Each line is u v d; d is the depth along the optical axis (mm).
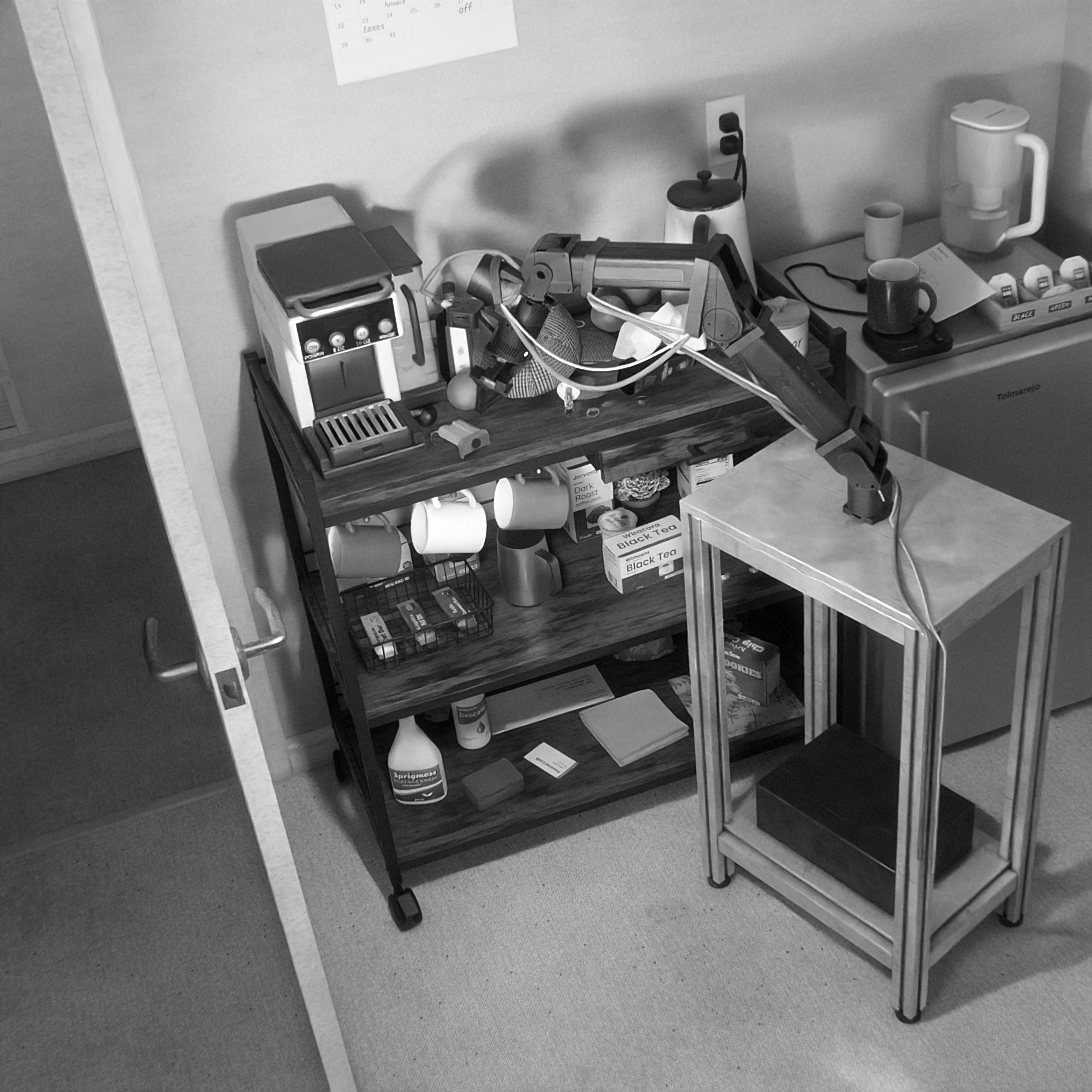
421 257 2664
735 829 2702
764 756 3049
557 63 2564
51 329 3982
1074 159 2924
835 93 2760
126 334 1585
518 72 2550
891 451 2390
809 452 2410
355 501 2335
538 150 2632
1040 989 2560
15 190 3774
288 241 2370
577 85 2595
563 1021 2606
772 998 2599
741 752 2888
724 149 2718
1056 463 2665
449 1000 2664
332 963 2753
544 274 2192
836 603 2181
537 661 2614
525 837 2944
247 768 1926
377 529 2428
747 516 2295
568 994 2648
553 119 2612
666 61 2624
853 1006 2571
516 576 2687
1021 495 2677
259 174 2498
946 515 2247
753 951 2680
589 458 2491
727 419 2477
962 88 2839
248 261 2436
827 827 2547
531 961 2712
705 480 2856
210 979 2753
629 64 2606
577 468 2772
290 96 2449
